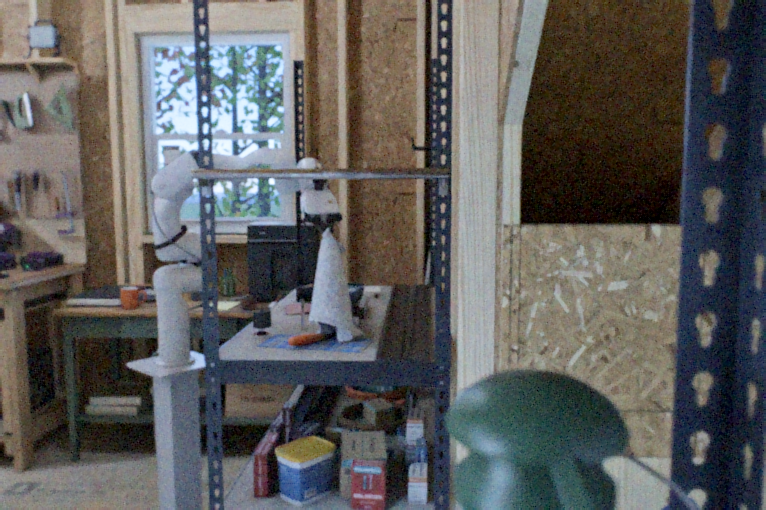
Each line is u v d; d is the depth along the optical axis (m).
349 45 3.431
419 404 2.508
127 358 3.538
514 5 1.135
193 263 2.077
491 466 0.270
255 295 3.164
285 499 1.739
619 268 1.375
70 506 2.647
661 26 1.420
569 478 0.241
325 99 3.468
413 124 3.456
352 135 3.480
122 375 3.551
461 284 1.409
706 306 0.395
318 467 1.730
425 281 3.172
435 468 1.594
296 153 2.743
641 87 1.591
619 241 1.369
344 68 3.307
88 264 3.640
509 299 1.396
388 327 1.923
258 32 3.362
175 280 1.999
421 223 3.369
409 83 3.434
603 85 1.589
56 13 3.501
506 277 1.391
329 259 1.764
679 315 0.396
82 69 3.525
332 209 1.837
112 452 3.186
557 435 0.252
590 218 2.148
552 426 0.254
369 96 3.453
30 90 3.386
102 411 3.136
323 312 1.717
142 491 2.776
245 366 1.597
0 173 3.443
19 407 2.938
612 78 1.566
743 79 0.380
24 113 3.401
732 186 0.387
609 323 1.389
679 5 1.368
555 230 1.375
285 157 1.893
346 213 3.386
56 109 3.389
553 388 0.273
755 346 1.377
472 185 1.385
